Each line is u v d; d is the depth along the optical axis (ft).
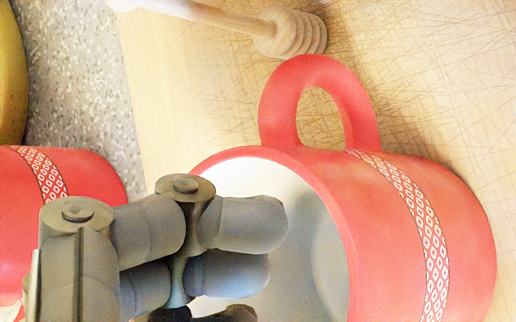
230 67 1.285
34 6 1.681
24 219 1.331
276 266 1.103
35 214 1.348
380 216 0.844
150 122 1.383
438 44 1.081
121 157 1.527
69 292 0.430
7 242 1.307
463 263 0.951
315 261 1.166
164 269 0.557
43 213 0.486
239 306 0.602
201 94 1.318
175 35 1.354
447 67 1.073
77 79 1.601
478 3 1.050
